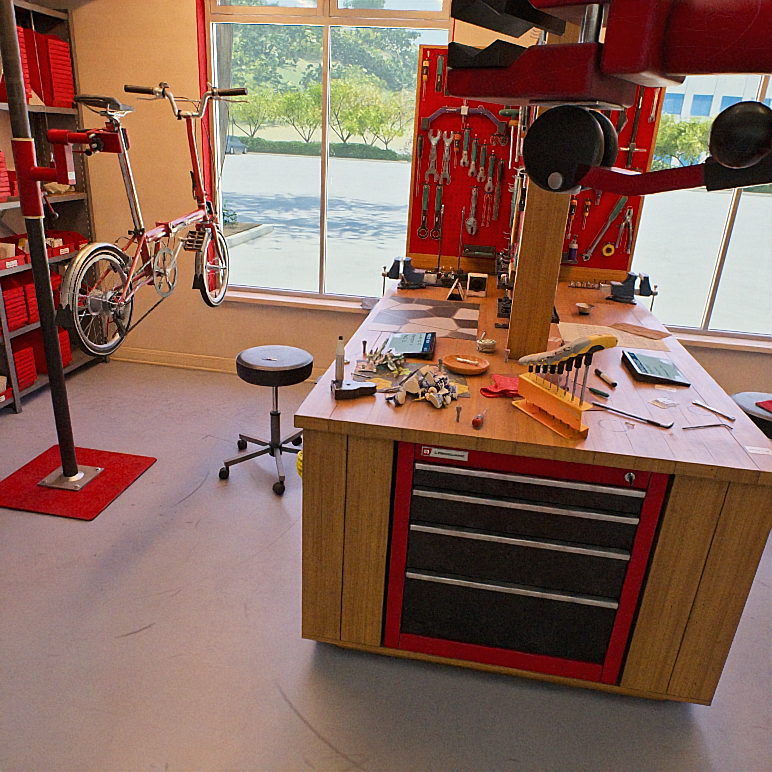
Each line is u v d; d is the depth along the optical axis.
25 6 3.318
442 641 1.930
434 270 3.429
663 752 1.775
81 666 1.950
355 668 2.006
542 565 1.781
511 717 1.862
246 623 2.165
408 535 1.832
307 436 1.748
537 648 1.889
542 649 1.887
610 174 0.364
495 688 1.960
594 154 0.367
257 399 3.991
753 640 2.212
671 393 2.015
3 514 2.680
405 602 1.910
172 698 1.860
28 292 3.580
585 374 1.611
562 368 1.690
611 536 1.712
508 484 1.708
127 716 1.794
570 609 1.819
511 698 1.927
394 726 1.813
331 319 4.146
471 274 3.129
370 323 2.590
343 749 1.735
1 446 3.237
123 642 2.052
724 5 0.307
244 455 3.071
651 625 1.781
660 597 1.743
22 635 2.054
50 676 1.908
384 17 3.550
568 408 1.668
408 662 2.041
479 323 2.682
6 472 3.001
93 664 1.961
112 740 1.720
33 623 2.106
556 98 0.358
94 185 4.089
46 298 2.621
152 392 4.006
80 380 4.128
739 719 1.893
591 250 3.529
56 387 2.764
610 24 0.326
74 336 2.218
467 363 2.143
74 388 3.998
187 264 4.178
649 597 1.749
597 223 3.506
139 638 2.073
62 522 2.651
